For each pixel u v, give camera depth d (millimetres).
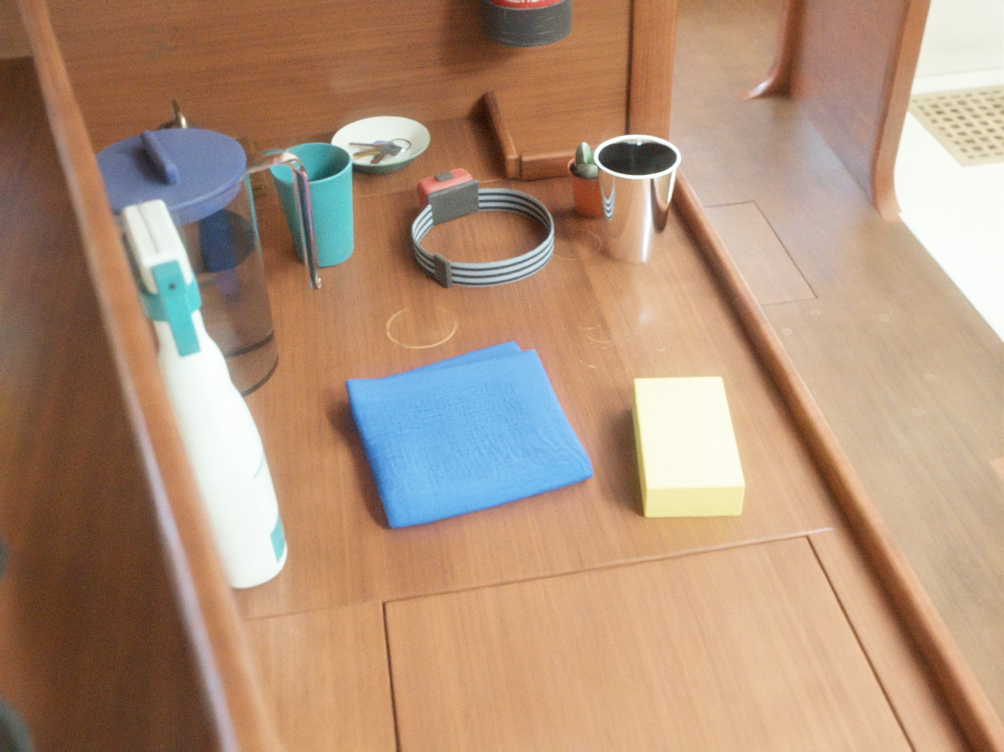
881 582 742
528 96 1273
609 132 1322
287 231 1101
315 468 843
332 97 1233
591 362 929
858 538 772
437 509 787
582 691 685
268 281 1036
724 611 728
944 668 670
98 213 436
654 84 1278
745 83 3057
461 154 1209
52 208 528
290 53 1192
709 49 3234
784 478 819
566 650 709
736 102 2972
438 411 858
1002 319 2209
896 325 2212
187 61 1178
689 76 3102
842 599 733
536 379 879
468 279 1012
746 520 789
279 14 1163
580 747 656
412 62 1222
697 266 1032
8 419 412
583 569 762
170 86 1193
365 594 749
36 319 460
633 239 1015
